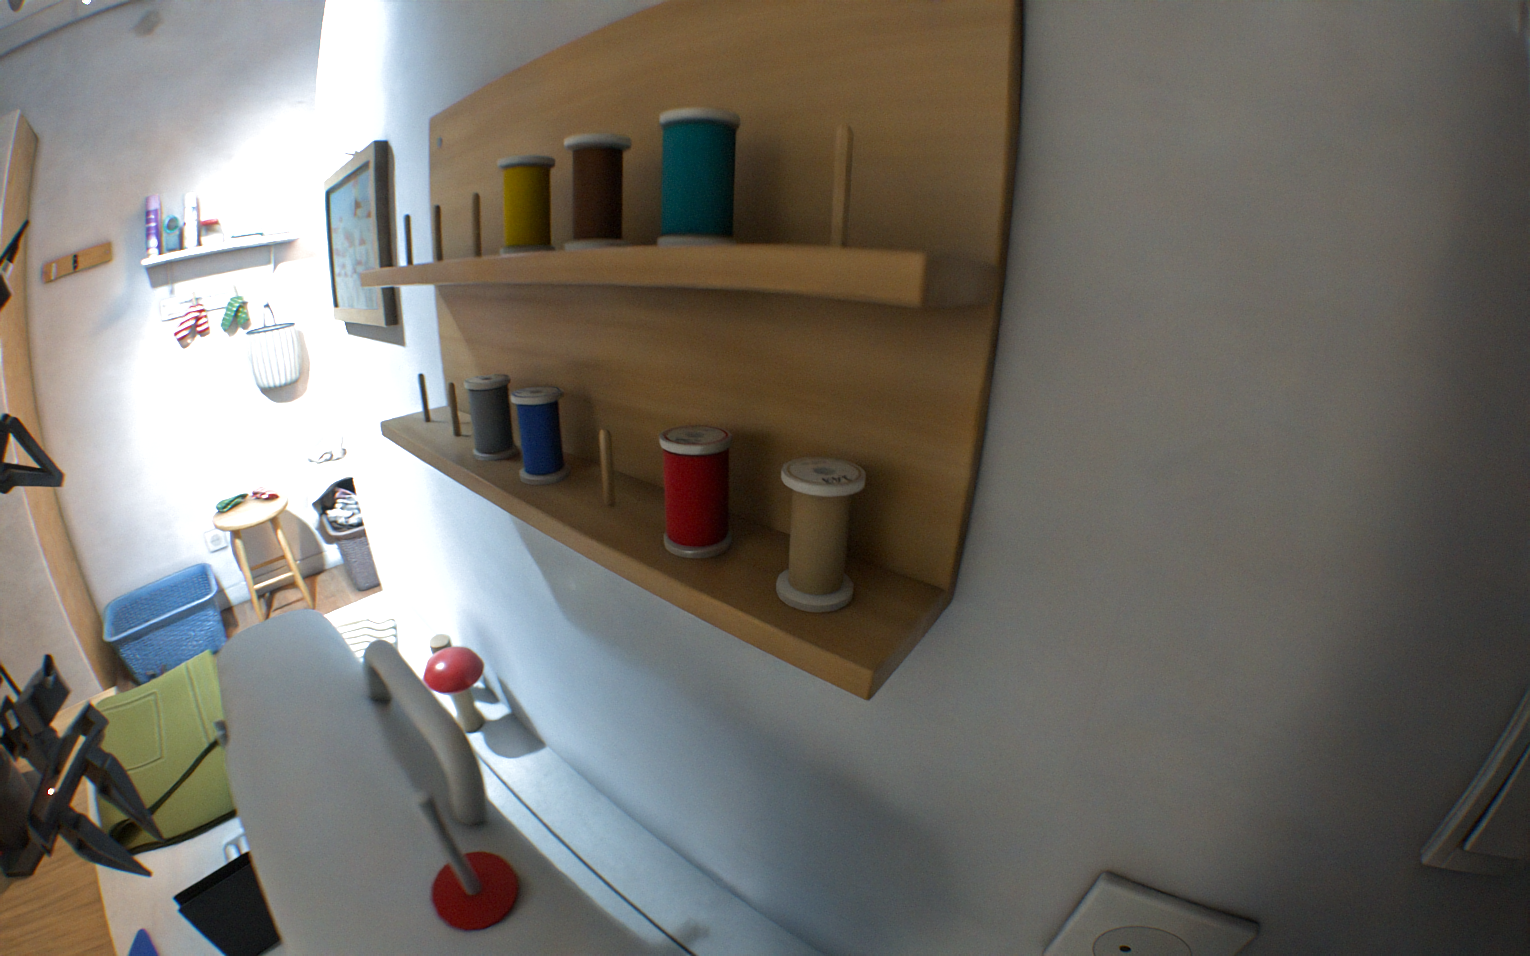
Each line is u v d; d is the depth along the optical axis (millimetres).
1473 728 95
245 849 303
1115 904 195
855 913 320
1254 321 128
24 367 793
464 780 180
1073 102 137
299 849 151
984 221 157
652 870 428
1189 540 156
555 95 248
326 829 162
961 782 238
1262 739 152
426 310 428
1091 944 208
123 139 927
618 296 261
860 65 161
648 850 447
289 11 1253
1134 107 128
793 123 182
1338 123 93
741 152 198
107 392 1197
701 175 166
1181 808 176
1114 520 170
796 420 221
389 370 525
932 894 272
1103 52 126
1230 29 101
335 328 641
